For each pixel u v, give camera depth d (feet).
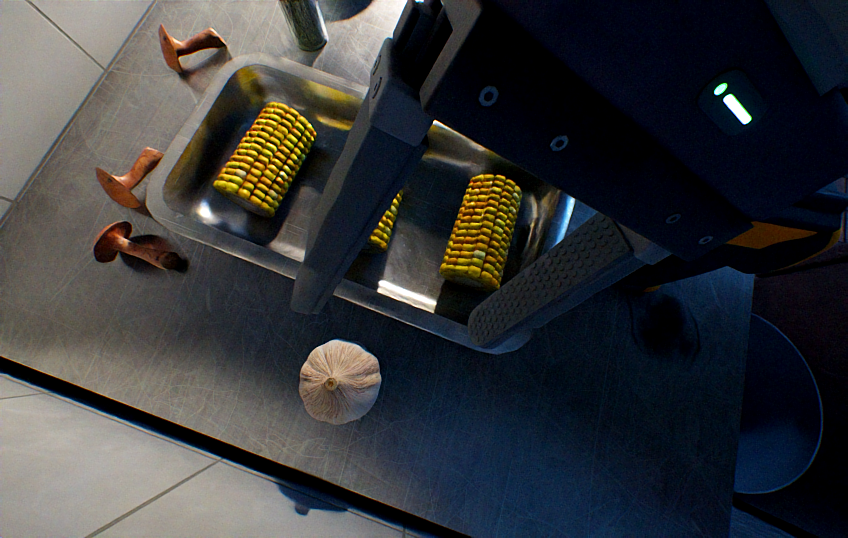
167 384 0.853
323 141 1.026
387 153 0.269
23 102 0.907
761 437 2.371
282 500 0.745
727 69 0.202
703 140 0.243
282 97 1.026
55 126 0.992
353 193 0.299
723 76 0.204
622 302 0.935
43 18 0.891
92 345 0.870
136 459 0.706
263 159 0.837
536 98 0.209
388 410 0.852
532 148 0.238
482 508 0.805
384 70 0.242
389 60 0.245
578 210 0.999
